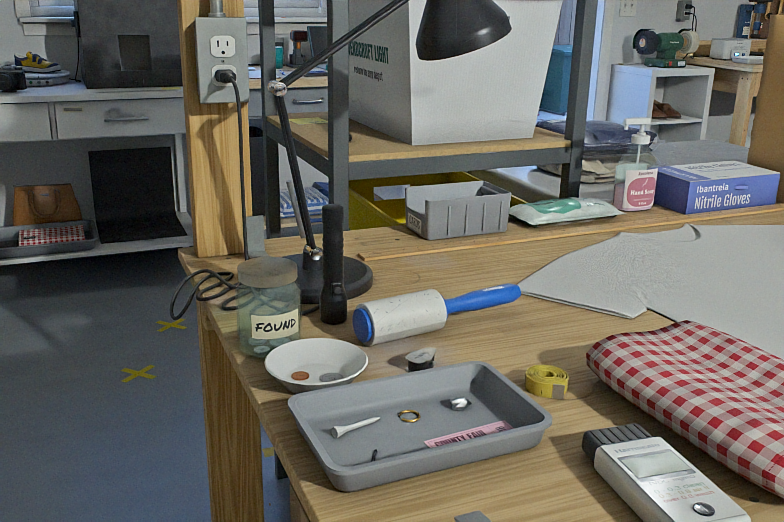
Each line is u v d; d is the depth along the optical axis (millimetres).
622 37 4685
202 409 2524
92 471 2196
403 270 1190
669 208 1550
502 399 800
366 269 1138
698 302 1078
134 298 3391
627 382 790
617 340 852
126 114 3184
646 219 1459
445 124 1550
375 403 794
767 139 1629
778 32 1571
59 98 3055
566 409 807
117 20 3185
